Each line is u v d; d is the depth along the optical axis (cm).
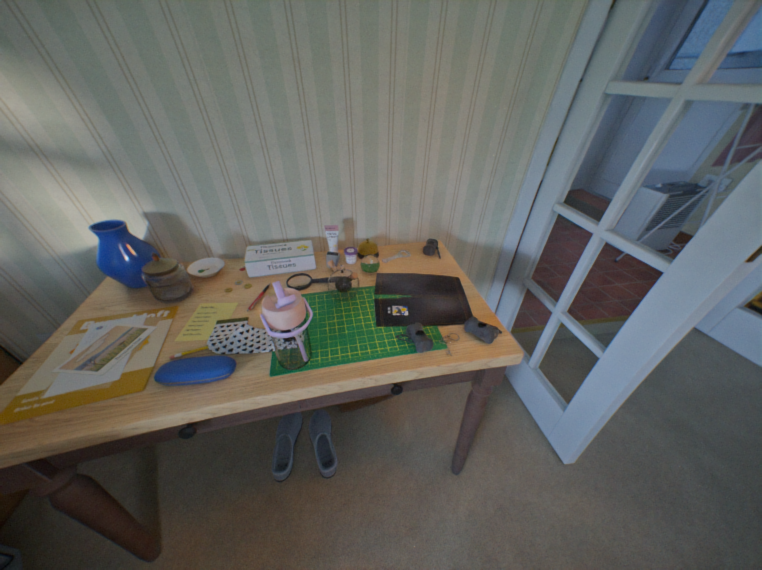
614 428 144.6
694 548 116.5
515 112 105.4
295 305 63.9
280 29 82.9
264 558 109.5
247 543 112.4
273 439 137.7
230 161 97.6
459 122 103.4
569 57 98.7
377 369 75.1
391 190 112.4
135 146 92.1
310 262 107.1
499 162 114.4
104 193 97.9
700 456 138.5
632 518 120.5
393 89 94.4
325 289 100.2
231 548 111.8
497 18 90.5
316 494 121.9
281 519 116.7
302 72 88.2
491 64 96.1
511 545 112.2
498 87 100.0
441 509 118.5
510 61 96.8
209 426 78.1
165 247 110.2
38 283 111.0
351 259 110.9
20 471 70.0
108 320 88.8
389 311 90.9
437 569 107.1
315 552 110.0
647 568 111.5
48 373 76.0
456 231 128.6
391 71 91.8
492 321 88.7
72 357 78.9
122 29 79.5
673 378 166.6
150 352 79.7
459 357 78.2
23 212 98.3
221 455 133.6
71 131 88.7
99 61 82.0
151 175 96.7
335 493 122.0
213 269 107.6
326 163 102.7
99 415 67.9
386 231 122.1
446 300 95.5
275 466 127.9
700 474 133.4
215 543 113.0
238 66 85.5
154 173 96.5
